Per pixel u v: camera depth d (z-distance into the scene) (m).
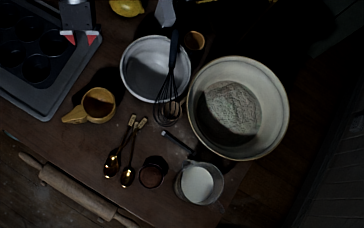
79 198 1.066
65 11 0.755
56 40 1.056
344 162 1.867
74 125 1.022
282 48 2.293
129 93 1.071
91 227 1.862
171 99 0.985
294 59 2.294
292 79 2.261
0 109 0.988
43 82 0.976
